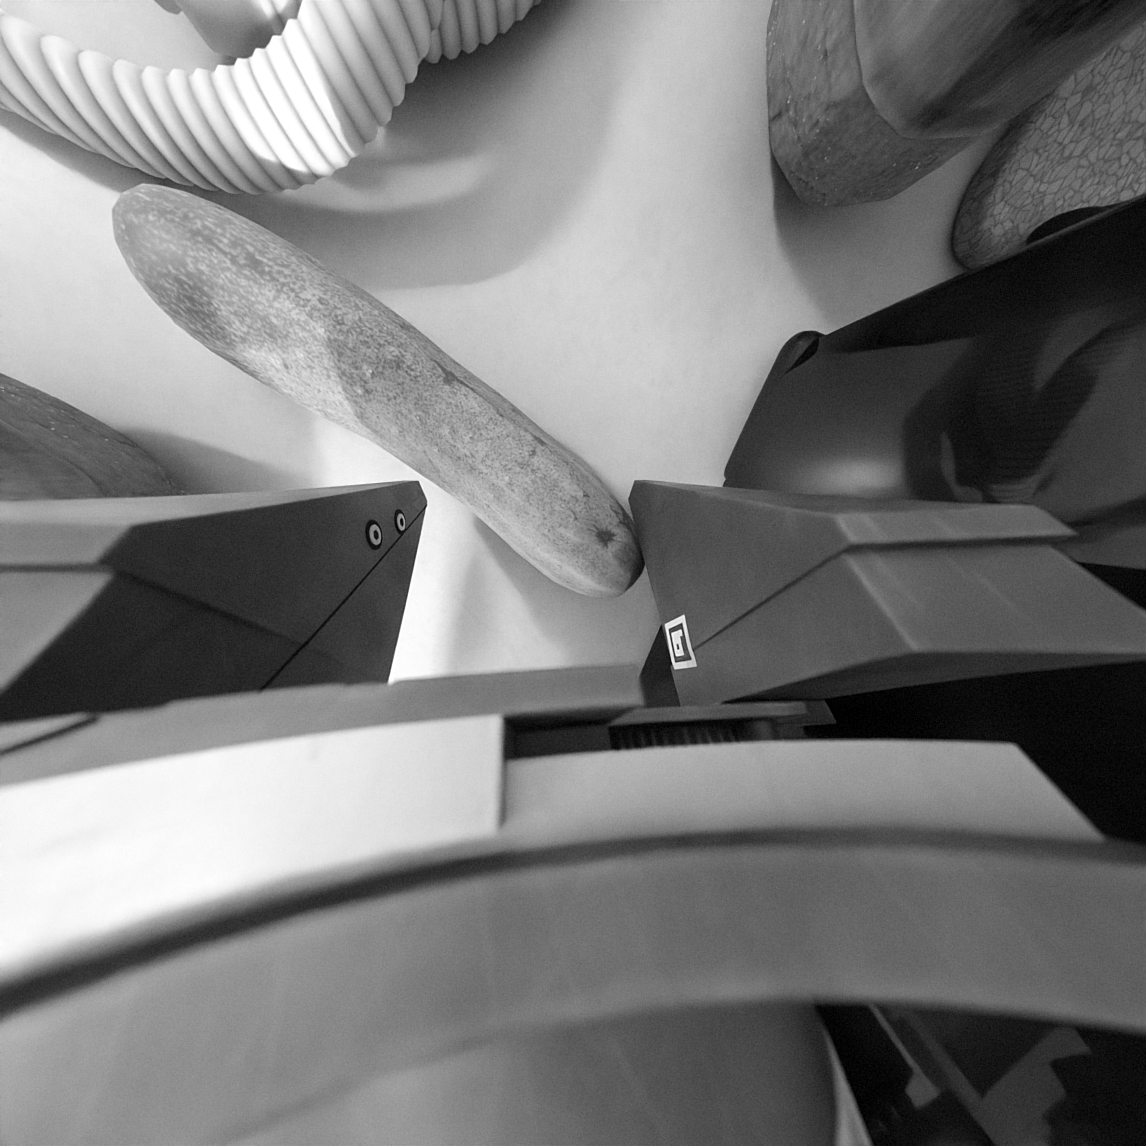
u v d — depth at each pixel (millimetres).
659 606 108
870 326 112
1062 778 63
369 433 107
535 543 116
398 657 169
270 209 110
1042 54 84
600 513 115
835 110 96
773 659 59
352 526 76
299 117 92
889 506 53
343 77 89
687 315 135
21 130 104
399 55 90
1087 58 89
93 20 100
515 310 126
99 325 115
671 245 127
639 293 130
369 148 109
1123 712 60
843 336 119
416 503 118
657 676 163
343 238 114
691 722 60
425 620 164
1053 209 139
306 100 90
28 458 87
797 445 116
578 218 120
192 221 85
